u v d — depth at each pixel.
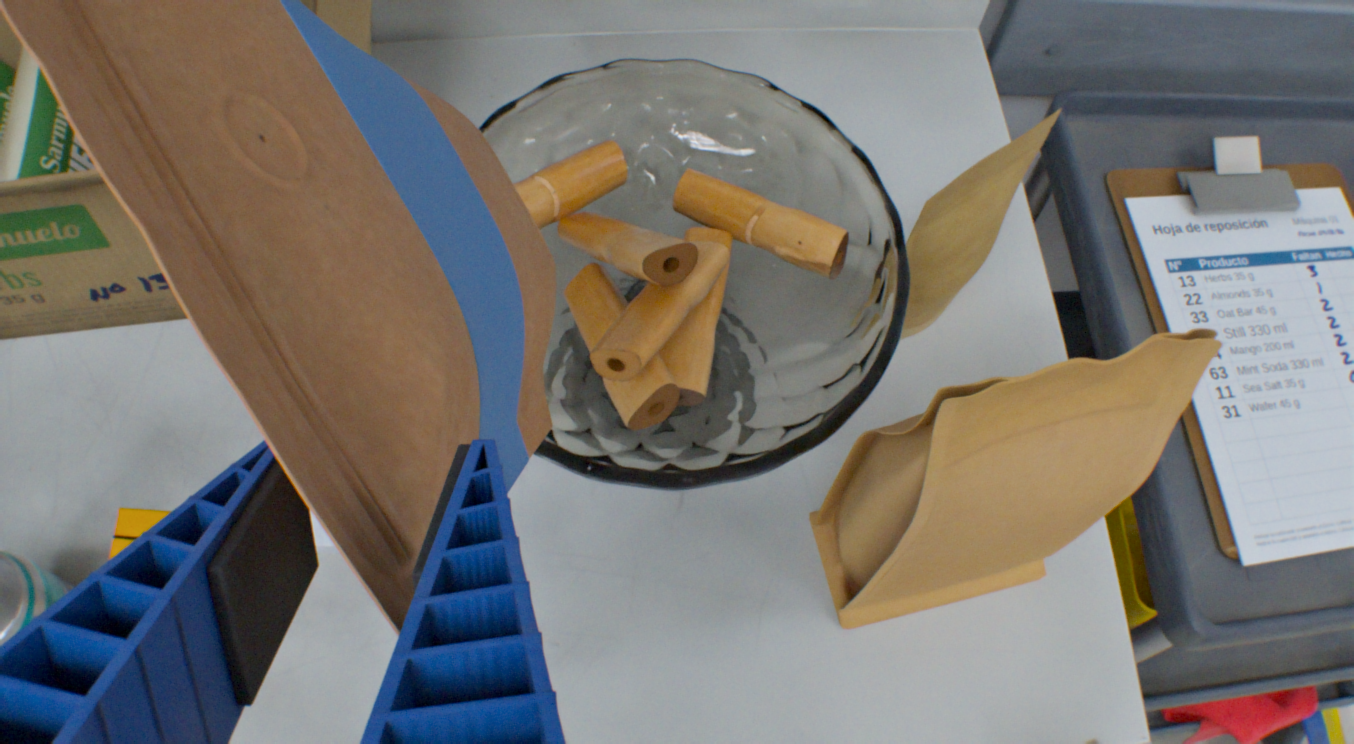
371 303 0.181
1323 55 0.944
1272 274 0.840
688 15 0.848
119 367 0.718
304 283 0.170
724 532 0.693
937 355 0.753
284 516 0.145
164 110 0.160
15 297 0.675
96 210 0.610
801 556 0.689
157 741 0.108
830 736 0.643
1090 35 0.910
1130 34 0.910
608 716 0.642
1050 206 1.193
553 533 0.687
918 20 0.869
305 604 0.659
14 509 0.671
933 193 0.810
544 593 0.671
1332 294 0.836
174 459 0.693
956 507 0.513
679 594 0.675
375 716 0.096
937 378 0.746
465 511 0.133
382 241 0.196
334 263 0.179
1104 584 0.690
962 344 0.758
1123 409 0.506
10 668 0.103
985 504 0.519
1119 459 0.528
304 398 0.152
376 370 0.174
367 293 0.182
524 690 0.109
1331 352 0.813
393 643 0.653
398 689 0.100
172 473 0.689
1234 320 0.819
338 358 0.169
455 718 0.097
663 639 0.663
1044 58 0.935
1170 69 0.955
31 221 0.608
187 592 0.118
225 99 0.174
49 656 0.109
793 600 0.677
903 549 0.545
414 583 0.123
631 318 0.554
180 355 0.724
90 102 0.136
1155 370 0.488
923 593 0.675
